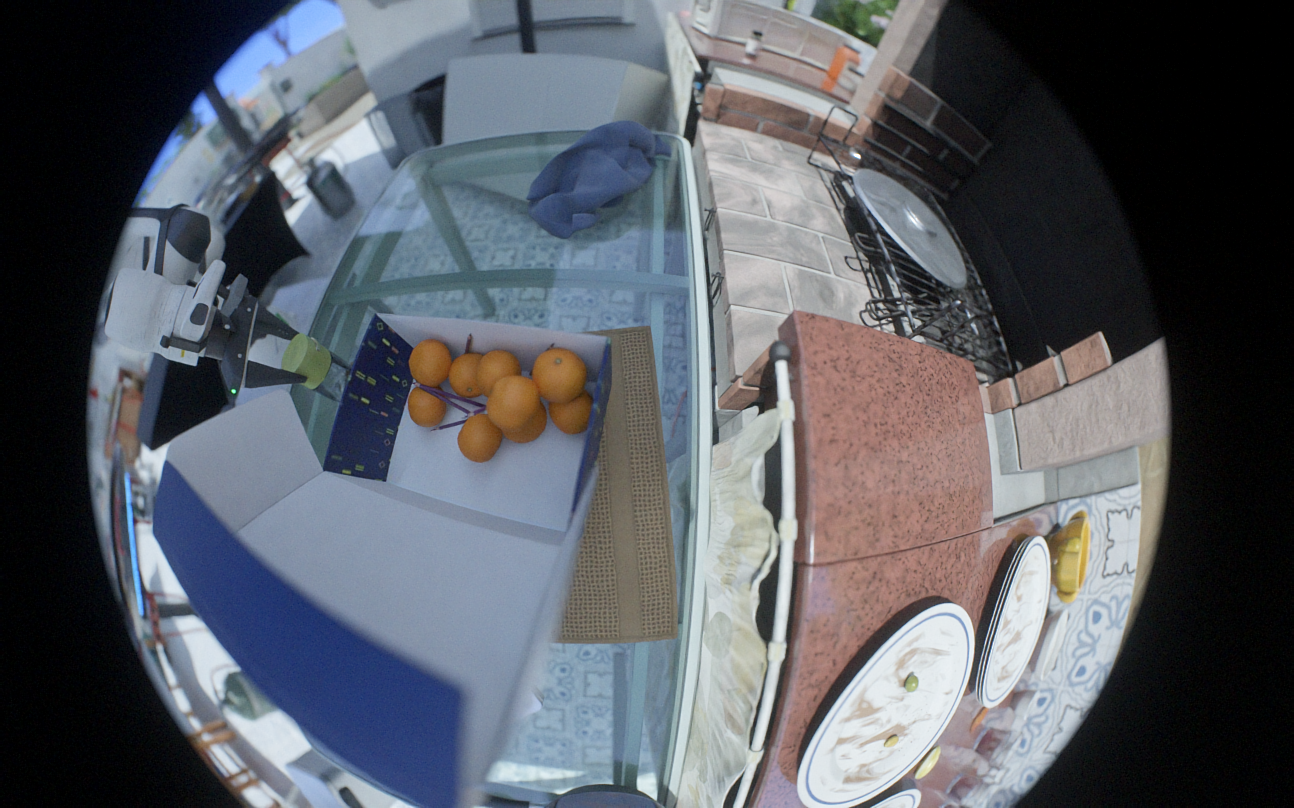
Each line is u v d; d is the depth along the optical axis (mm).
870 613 209
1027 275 353
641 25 1004
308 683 52
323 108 1886
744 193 530
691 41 562
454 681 65
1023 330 410
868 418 251
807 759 153
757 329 448
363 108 2225
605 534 389
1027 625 171
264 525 159
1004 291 453
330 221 1501
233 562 62
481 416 368
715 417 566
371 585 167
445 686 64
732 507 335
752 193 532
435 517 257
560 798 251
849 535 225
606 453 413
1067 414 161
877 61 305
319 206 1296
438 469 394
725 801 366
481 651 153
